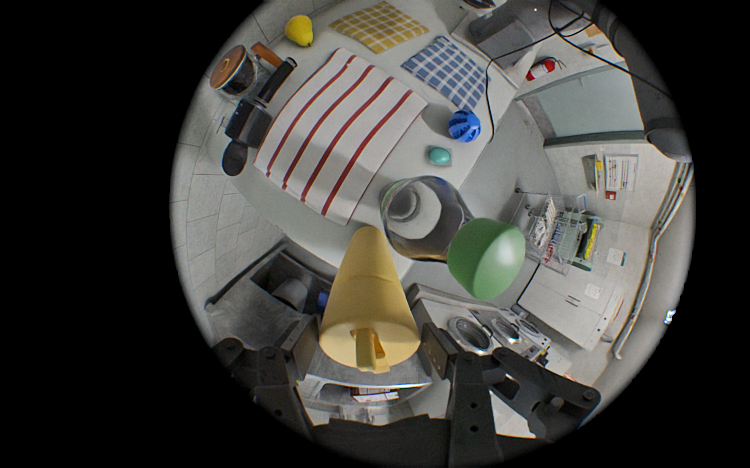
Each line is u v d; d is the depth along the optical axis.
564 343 1.266
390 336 0.066
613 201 1.391
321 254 0.219
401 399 0.409
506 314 1.813
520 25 0.145
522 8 0.104
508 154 1.596
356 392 0.303
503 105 0.345
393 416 0.319
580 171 1.690
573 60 0.558
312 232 0.209
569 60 0.593
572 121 1.286
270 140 0.142
